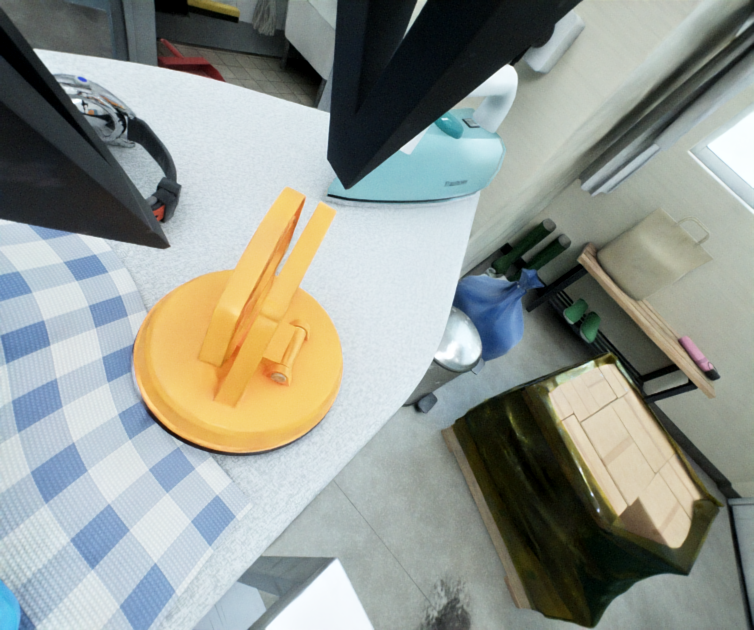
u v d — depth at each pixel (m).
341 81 0.073
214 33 1.835
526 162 0.612
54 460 0.150
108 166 0.052
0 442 0.145
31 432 0.151
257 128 0.335
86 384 0.168
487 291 1.342
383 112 0.067
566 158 0.782
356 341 0.262
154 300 0.204
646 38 0.465
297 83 2.150
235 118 0.326
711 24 0.661
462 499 1.220
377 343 0.271
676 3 0.440
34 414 0.154
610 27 0.481
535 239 2.048
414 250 0.358
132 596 0.139
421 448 1.246
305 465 0.198
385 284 0.310
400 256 0.341
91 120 0.224
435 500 1.168
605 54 0.495
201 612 0.151
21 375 0.159
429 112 0.065
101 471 0.154
